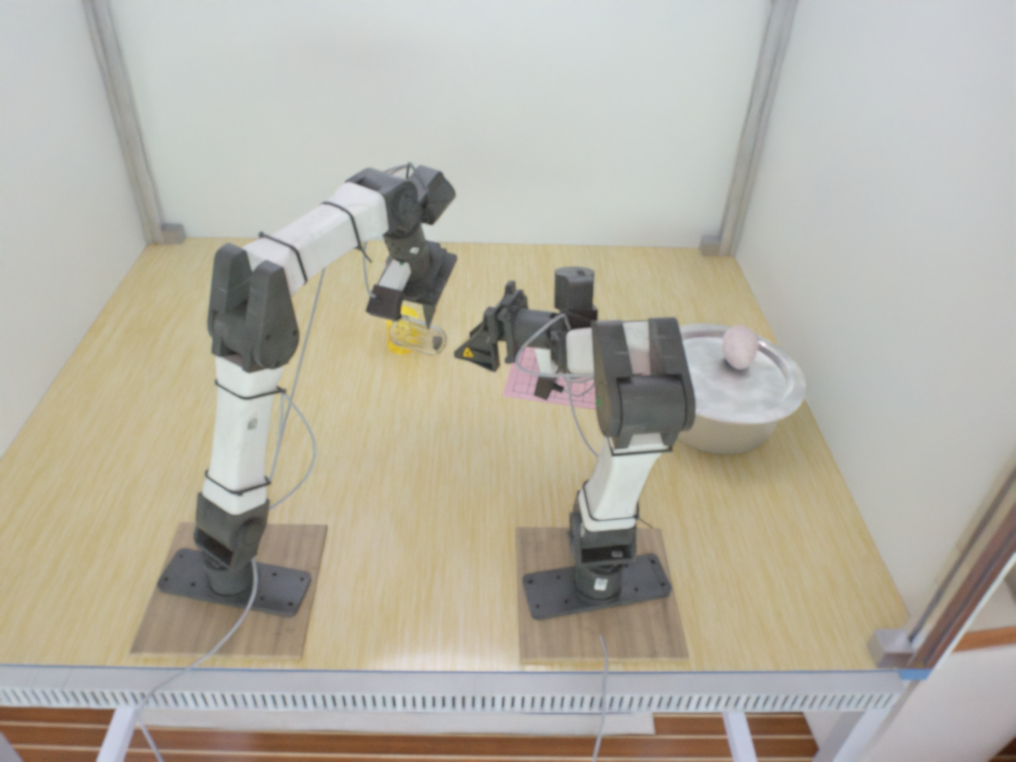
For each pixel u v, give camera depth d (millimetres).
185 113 1645
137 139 1638
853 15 1259
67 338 1447
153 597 1042
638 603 1063
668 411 790
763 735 1872
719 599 1083
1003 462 883
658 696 976
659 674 994
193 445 1285
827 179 1353
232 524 960
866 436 1203
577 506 1016
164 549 1117
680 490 1244
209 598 1034
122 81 1562
